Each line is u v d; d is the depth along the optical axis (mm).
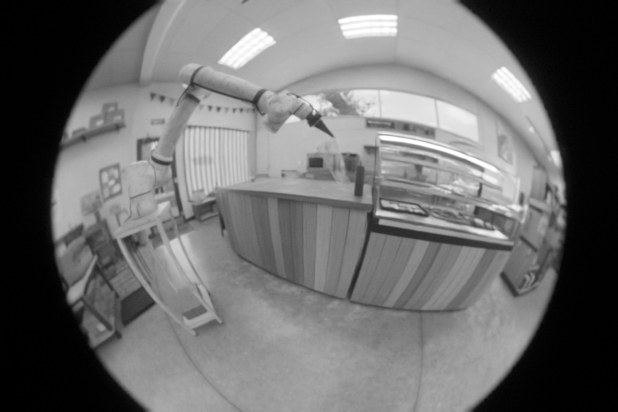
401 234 578
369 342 550
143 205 301
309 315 835
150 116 821
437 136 1728
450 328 341
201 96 384
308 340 624
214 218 2621
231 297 910
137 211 270
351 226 698
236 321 695
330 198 678
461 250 402
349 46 1192
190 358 238
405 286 637
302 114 566
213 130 2449
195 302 556
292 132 3307
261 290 1052
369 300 796
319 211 756
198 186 2491
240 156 3520
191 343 357
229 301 863
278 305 915
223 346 456
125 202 793
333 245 785
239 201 1065
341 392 226
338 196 717
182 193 2130
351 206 641
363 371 345
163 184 485
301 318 807
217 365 295
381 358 402
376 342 535
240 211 1101
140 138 817
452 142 586
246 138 3533
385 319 703
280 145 3597
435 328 431
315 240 832
